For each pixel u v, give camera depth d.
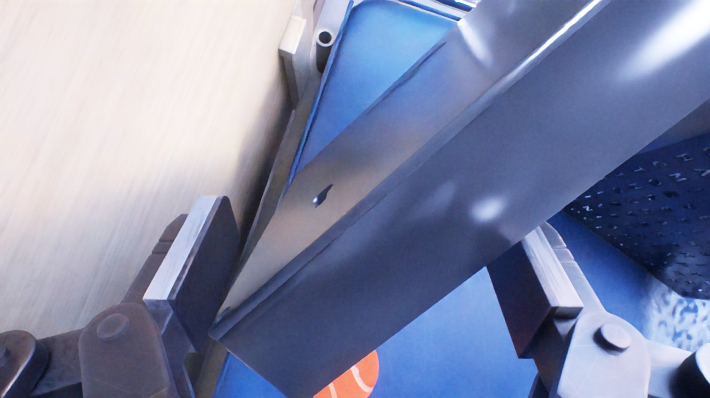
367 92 0.376
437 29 0.395
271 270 0.092
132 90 0.190
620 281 0.375
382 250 0.084
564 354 0.066
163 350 0.067
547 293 0.075
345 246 0.084
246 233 0.551
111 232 0.211
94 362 0.062
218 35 0.264
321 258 0.084
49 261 0.170
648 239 0.324
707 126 0.204
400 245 0.084
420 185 0.079
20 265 0.155
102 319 0.069
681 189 0.251
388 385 0.339
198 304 0.085
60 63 0.143
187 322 0.079
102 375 0.061
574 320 0.074
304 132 0.372
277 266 0.090
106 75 0.169
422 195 0.080
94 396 0.058
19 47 0.125
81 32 0.148
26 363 0.062
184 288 0.078
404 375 0.342
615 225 0.337
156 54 0.200
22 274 0.157
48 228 0.163
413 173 0.078
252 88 0.372
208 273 0.090
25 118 0.136
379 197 0.080
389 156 0.092
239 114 0.359
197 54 0.243
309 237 0.089
